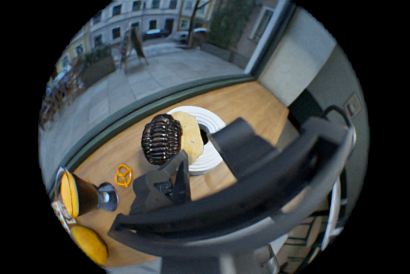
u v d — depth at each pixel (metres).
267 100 0.483
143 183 0.052
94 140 0.164
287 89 0.466
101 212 0.106
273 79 0.507
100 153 0.177
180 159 0.104
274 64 0.431
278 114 0.443
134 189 0.054
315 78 0.782
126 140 0.217
